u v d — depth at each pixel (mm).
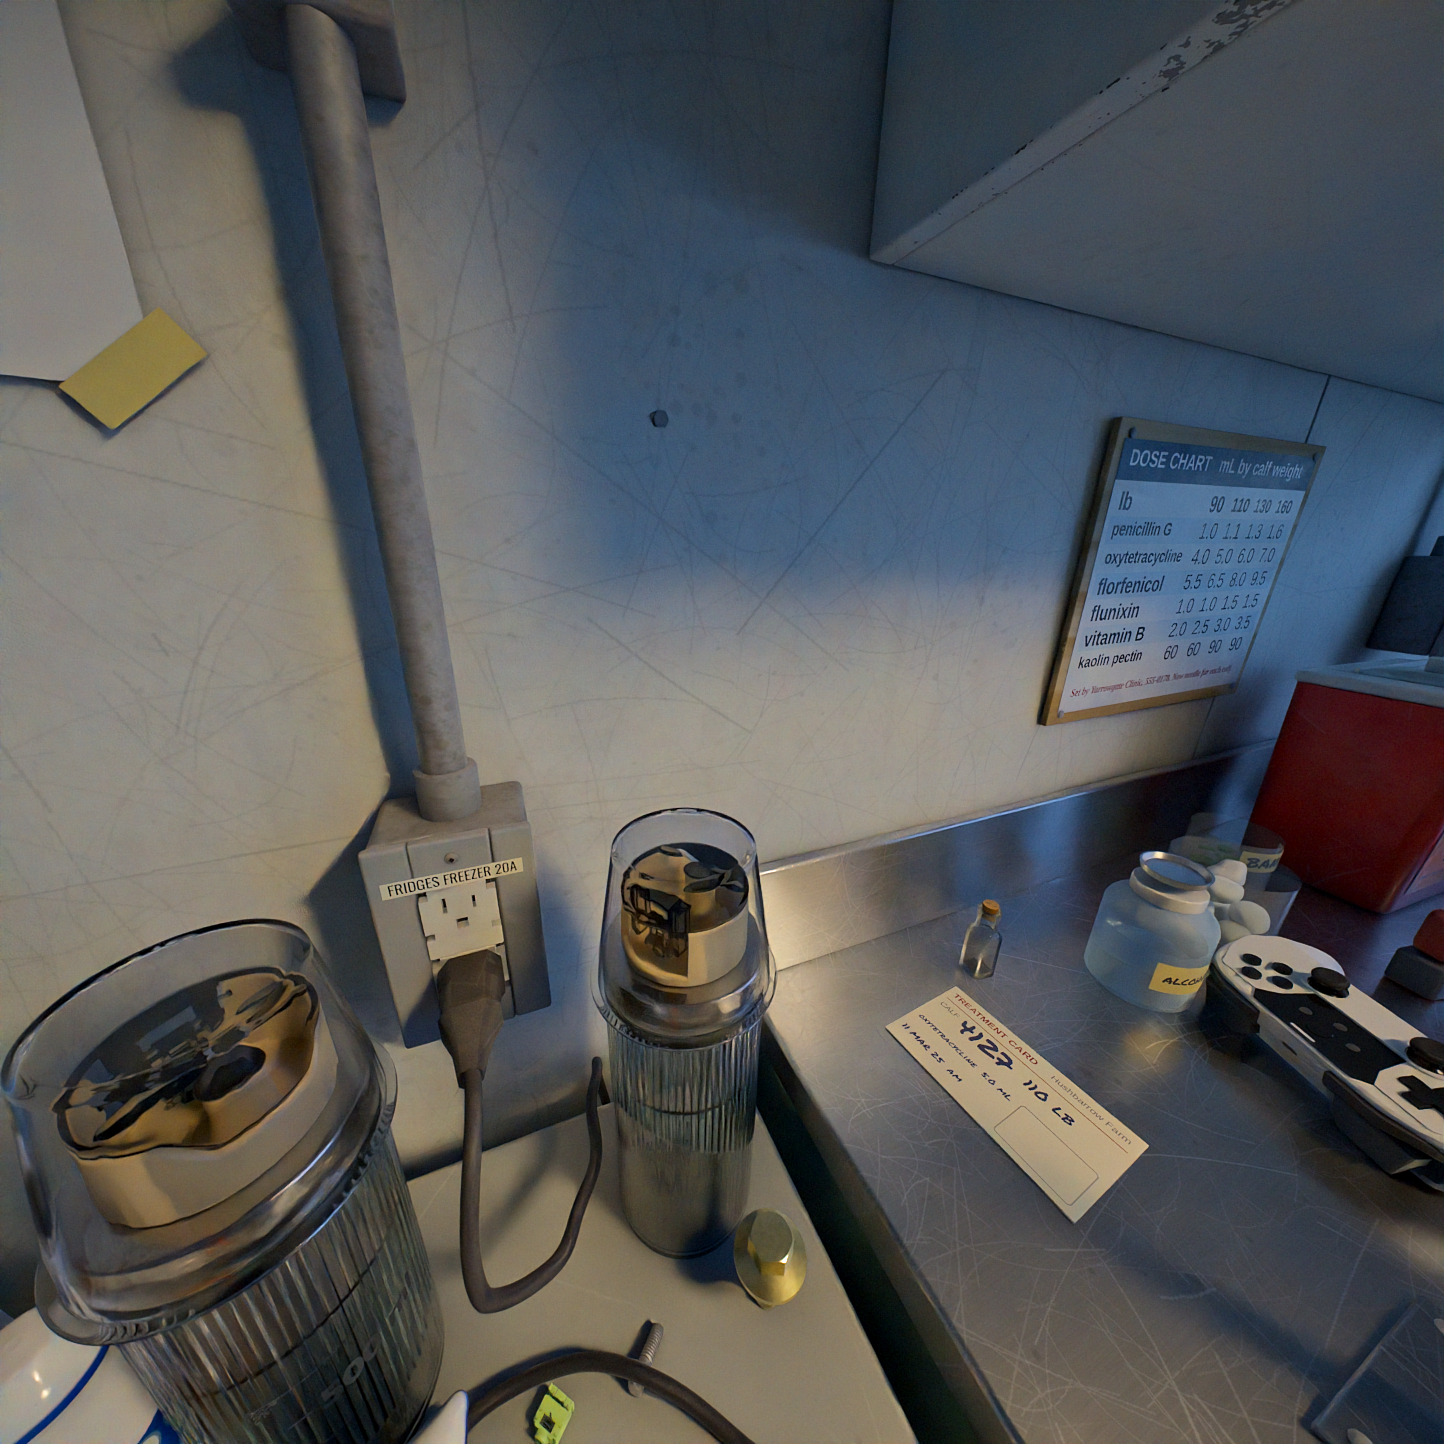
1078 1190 277
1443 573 604
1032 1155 292
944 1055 349
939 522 354
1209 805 611
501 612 268
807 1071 339
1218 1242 258
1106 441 388
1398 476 564
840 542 330
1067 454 378
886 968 420
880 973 416
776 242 261
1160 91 172
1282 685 616
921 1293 244
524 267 227
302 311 205
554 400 247
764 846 387
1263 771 638
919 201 244
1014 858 492
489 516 252
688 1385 224
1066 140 193
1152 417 398
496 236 220
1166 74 166
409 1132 348
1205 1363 220
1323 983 342
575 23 209
